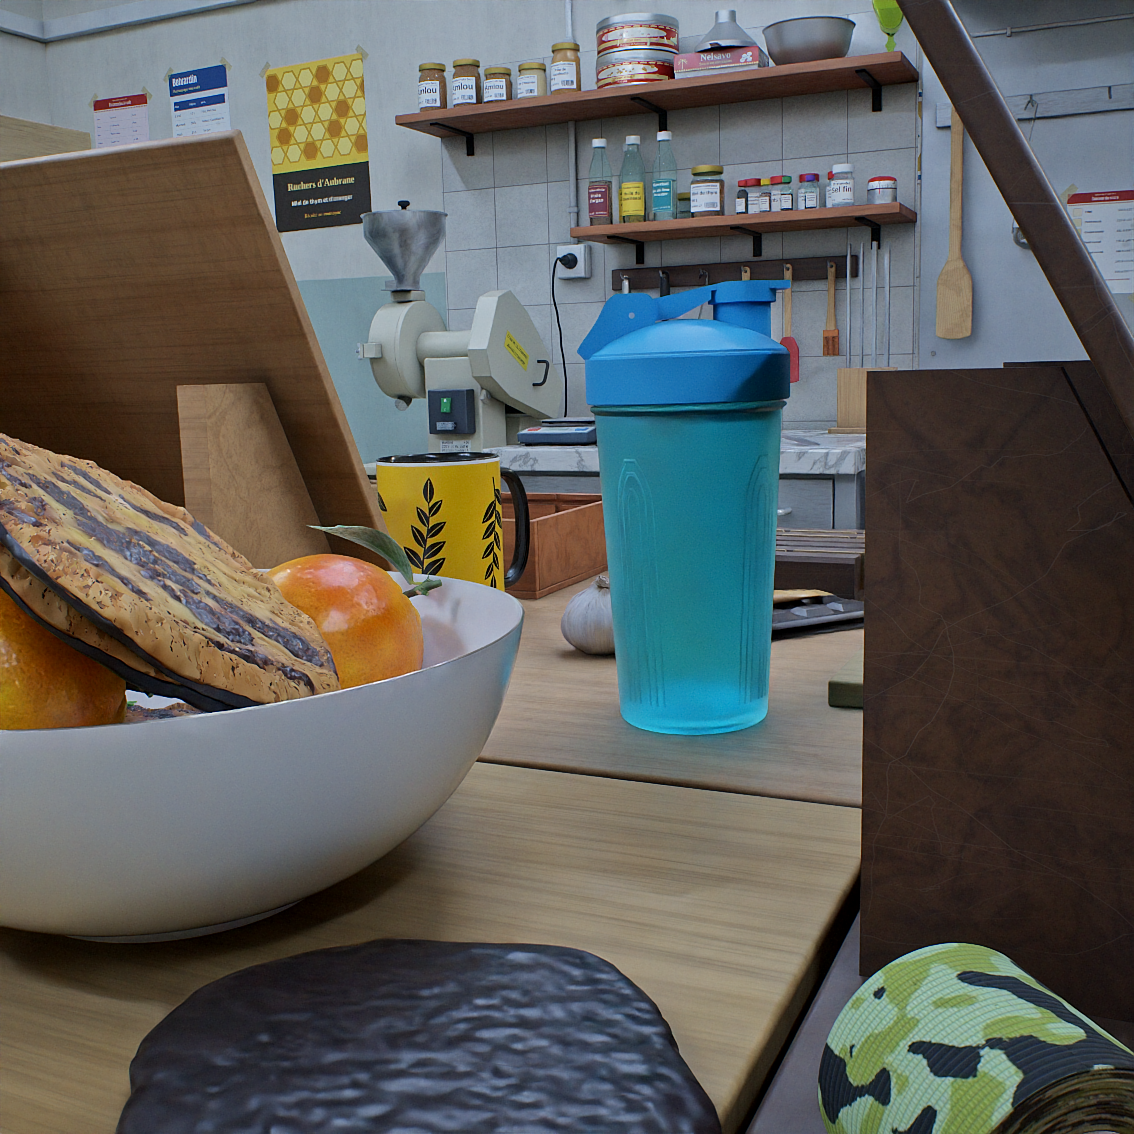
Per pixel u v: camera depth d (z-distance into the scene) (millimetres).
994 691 333
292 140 3394
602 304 3082
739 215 2689
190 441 636
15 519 327
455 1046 299
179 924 365
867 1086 240
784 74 2603
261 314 653
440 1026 308
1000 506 325
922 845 348
